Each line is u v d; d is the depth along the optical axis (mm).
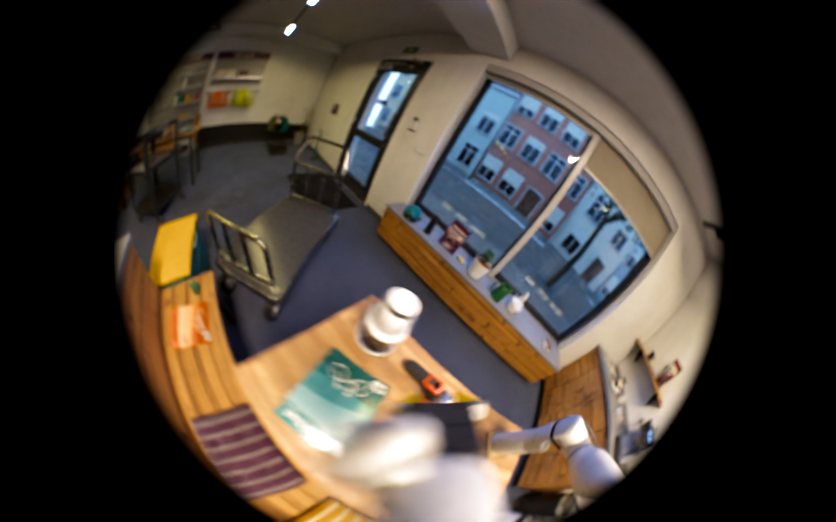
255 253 837
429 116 1582
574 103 736
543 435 200
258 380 223
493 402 1095
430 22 846
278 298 764
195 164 946
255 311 805
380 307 396
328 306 1186
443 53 1180
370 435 51
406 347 535
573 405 721
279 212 1198
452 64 1200
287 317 936
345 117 2361
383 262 1852
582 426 136
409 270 1959
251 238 531
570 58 442
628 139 502
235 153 1738
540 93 908
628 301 781
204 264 599
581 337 1151
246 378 202
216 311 377
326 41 1498
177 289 232
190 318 241
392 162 2034
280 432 155
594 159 852
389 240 1983
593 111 642
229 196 1205
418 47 1277
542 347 1267
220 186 1173
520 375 1418
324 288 1277
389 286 1650
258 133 2303
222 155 1489
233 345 545
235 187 1339
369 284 1549
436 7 543
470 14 442
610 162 750
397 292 396
